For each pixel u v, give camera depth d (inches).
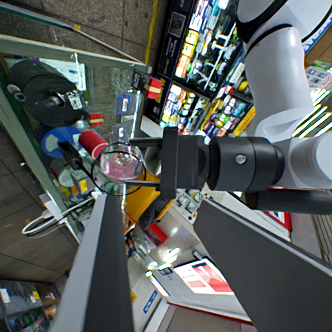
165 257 204.27
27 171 50.60
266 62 7.54
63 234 98.82
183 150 7.29
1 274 74.81
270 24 7.38
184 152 7.27
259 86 7.99
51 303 111.54
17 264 80.04
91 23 38.23
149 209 86.39
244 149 6.27
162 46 59.72
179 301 260.06
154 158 82.58
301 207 6.54
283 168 6.33
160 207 86.02
